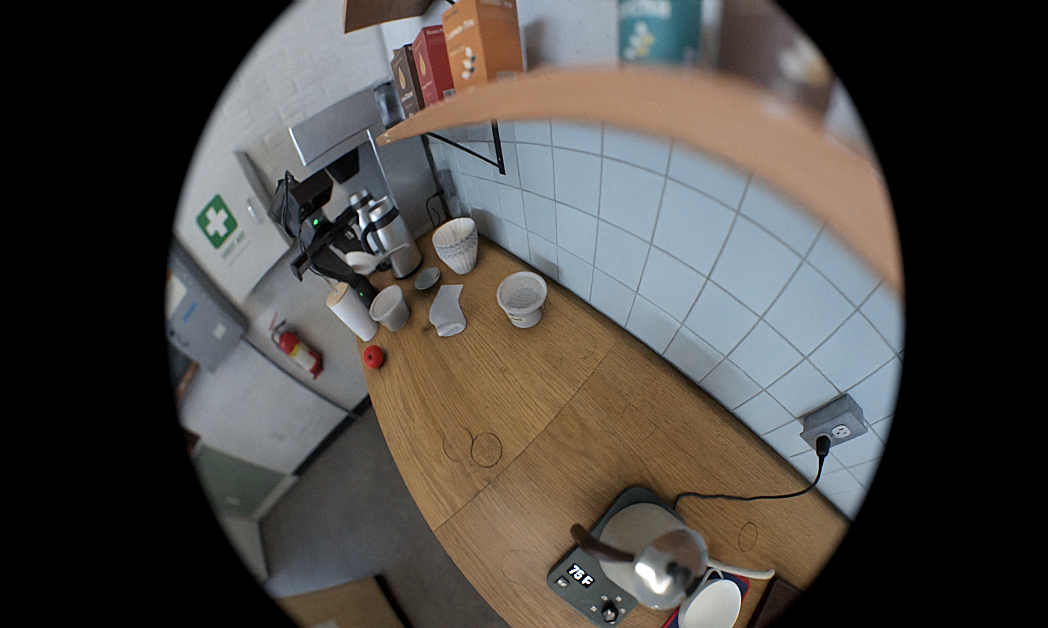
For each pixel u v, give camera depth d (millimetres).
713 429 333
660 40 75
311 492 848
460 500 318
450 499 318
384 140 351
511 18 142
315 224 212
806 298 142
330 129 372
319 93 365
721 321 282
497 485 336
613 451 353
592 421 393
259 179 335
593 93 70
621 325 513
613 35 150
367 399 1307
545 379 456
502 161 467
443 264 730
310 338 819
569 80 72
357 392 1218
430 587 625
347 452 1104
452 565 732
